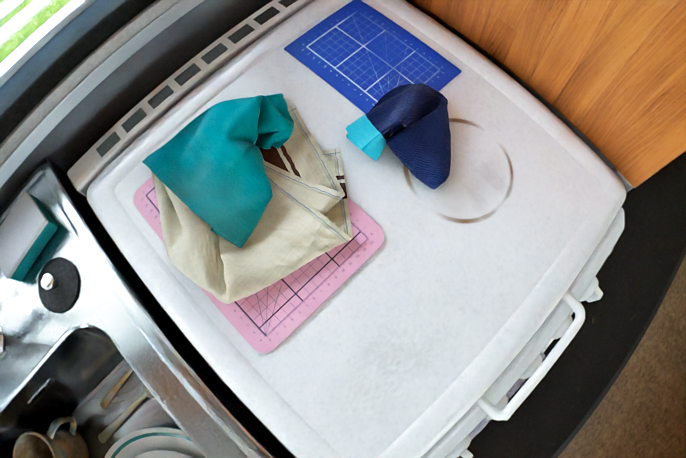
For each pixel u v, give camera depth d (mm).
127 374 554
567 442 1132
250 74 502
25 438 452
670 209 1337
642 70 326
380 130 438
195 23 538
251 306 420
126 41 469
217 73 504
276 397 394
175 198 433
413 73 490
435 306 415
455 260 427
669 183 1369
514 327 402
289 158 461
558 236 429
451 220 438
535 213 437
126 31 457
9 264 411
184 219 419
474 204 443
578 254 419
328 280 424
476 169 454
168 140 481
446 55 500
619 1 293
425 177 441
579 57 390
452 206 443
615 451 1103
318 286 423
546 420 1161
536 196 443
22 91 397
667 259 1282
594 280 506
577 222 432
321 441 381
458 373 395
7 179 450
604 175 444
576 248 421
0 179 439
